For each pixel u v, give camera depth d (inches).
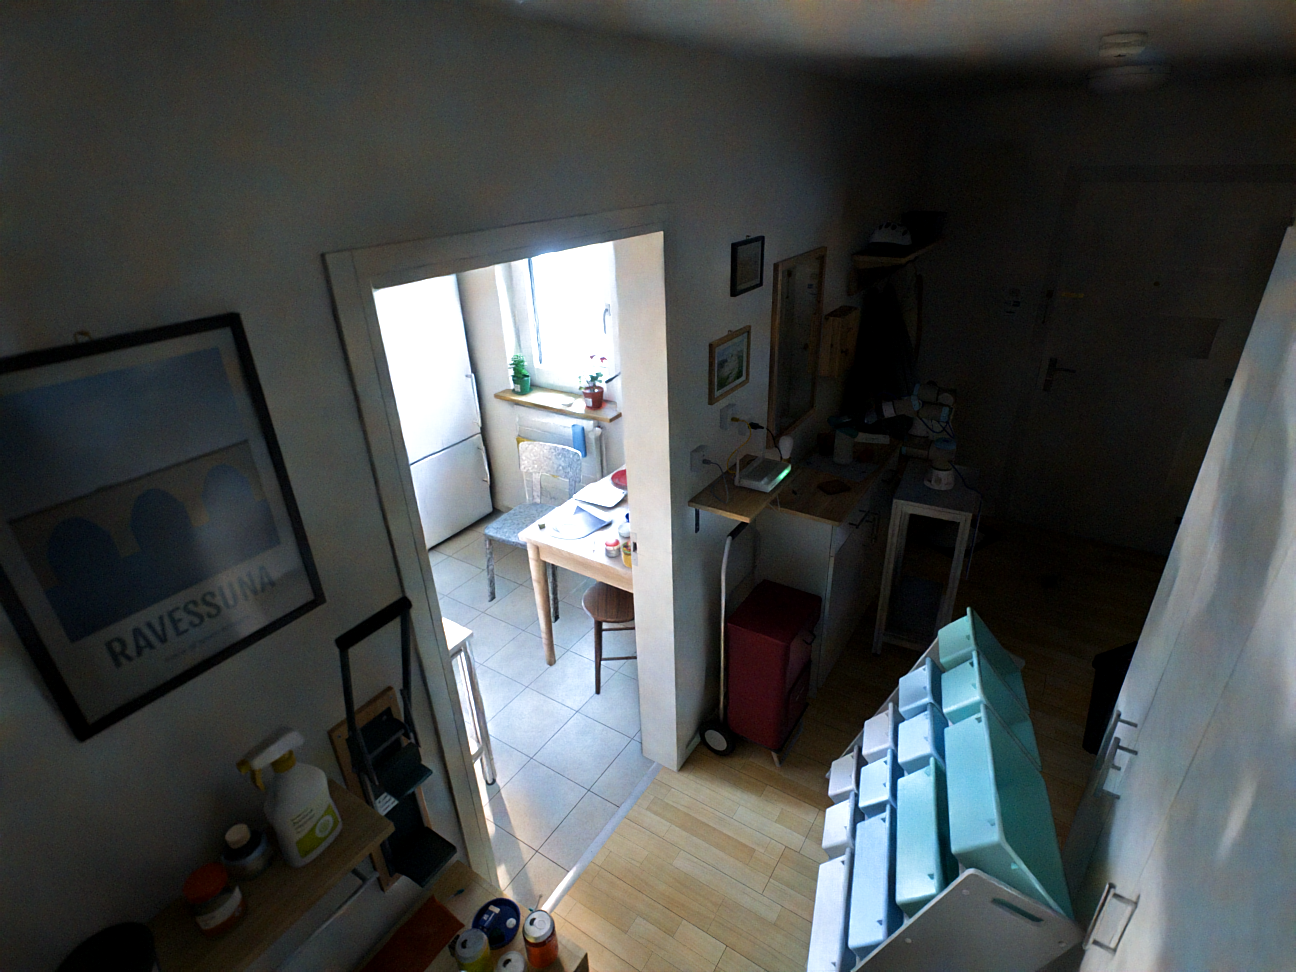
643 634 97.65
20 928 35.34
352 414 45.29
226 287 37.05
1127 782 53.46
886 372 146.93
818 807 100.01
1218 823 32.12
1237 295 131.87
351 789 51.39
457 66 46.23
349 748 50.16
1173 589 54.61
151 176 33.14
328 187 40.58
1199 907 31.78
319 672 47.47
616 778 105.68
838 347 120.00
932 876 60.21
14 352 30.32
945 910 57.59
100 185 31.58
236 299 37.62
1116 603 141.40
